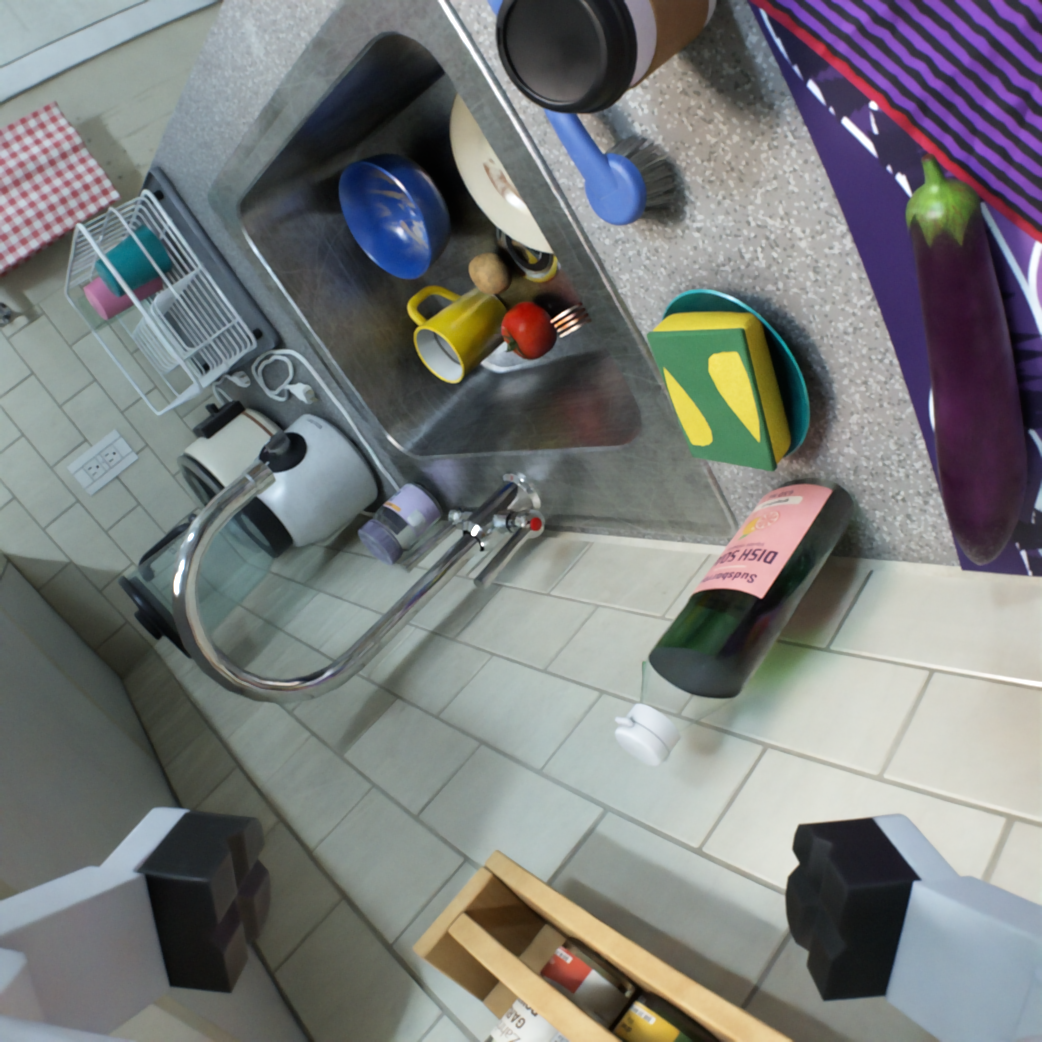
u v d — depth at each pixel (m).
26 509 1.161
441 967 0.357
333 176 0.849
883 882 0.073
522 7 0.265
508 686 0.623
